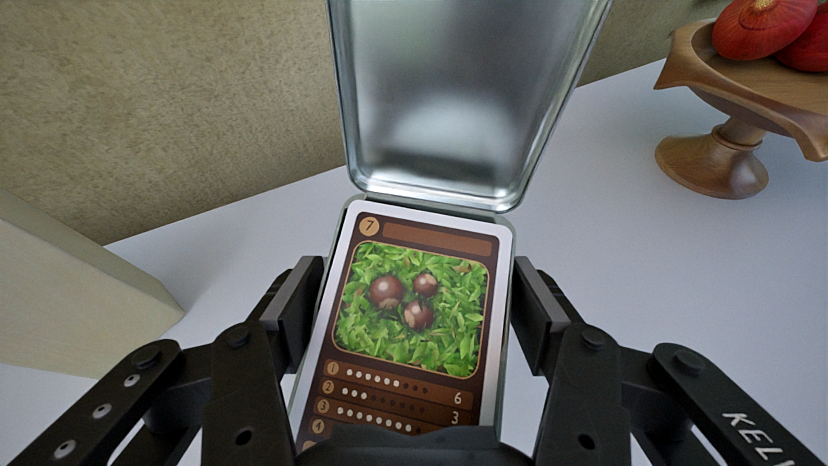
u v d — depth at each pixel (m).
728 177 0.348
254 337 0.073
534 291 0.090
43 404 0.255
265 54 0.409
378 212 0.109
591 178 0.382
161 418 0.068
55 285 0.201
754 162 0.353
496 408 0.093
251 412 0.051
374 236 0.106
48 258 0.191
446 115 0.102
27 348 0.205
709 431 0.054
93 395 0.059
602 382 0.061
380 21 0.085
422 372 0.092
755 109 0.245
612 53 0.741
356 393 0.091
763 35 0.285
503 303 0.097
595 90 0.503
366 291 0.100
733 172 0.346
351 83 0.100
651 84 0.506
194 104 0.414
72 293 0.211
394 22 0.085
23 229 0.177
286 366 0.086
